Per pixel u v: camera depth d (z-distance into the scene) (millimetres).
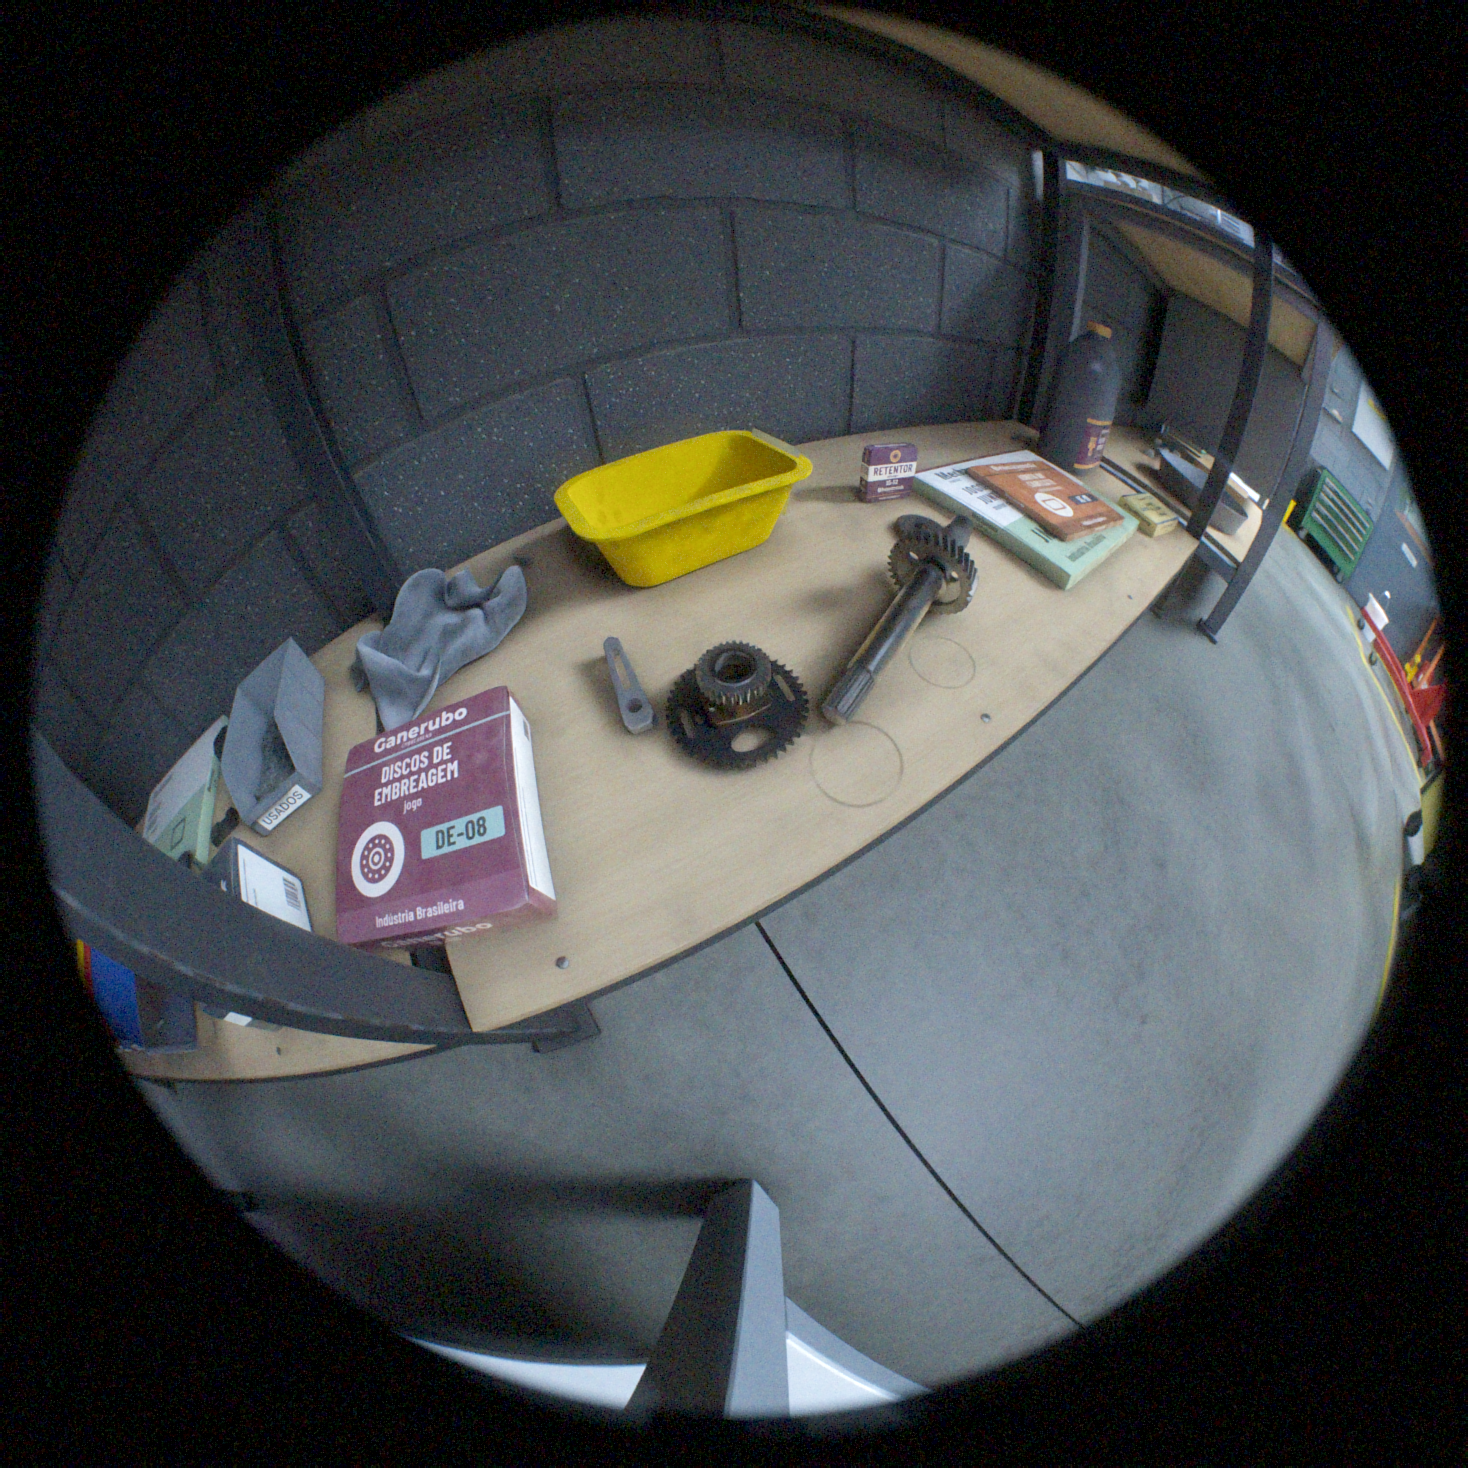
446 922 194
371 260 163
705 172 243
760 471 420
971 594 316
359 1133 216
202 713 324
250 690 297
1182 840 390
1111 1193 135
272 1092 197
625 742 306
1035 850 425
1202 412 683
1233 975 250
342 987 115
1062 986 328
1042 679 318
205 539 223
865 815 265
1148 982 298
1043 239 370
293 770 276
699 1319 57
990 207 331
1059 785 468
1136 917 350
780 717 299
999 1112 260
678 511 323
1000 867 420
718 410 524
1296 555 1027
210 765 285
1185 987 274
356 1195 143
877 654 296
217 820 262
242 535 265
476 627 351
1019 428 714
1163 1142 150
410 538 428
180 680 272
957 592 328
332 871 244
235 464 208
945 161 250
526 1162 249
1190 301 420
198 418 130
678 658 348
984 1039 314
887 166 264
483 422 385
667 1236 205
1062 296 504
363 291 187
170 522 166
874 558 414
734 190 274
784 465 388
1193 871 360
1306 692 488
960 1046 314
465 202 169
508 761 255
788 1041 340
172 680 259
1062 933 363
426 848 220
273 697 326
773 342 474
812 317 462
